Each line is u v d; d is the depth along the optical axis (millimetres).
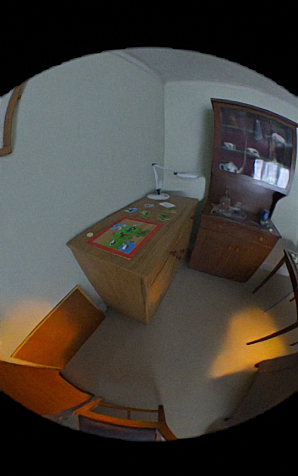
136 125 650
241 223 901
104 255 500
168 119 878
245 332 815
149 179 1123
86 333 816
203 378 526
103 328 948
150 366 671
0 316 258
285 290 1087
